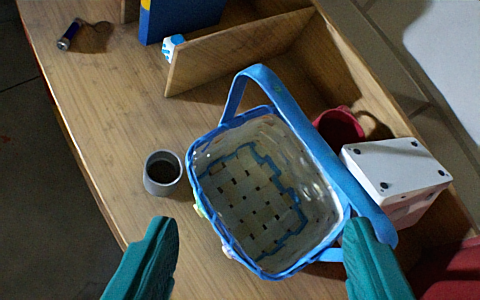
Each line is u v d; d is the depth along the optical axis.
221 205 0.461
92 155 0.438
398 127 0.489
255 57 0.555
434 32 0.527
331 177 0.265
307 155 0.418
